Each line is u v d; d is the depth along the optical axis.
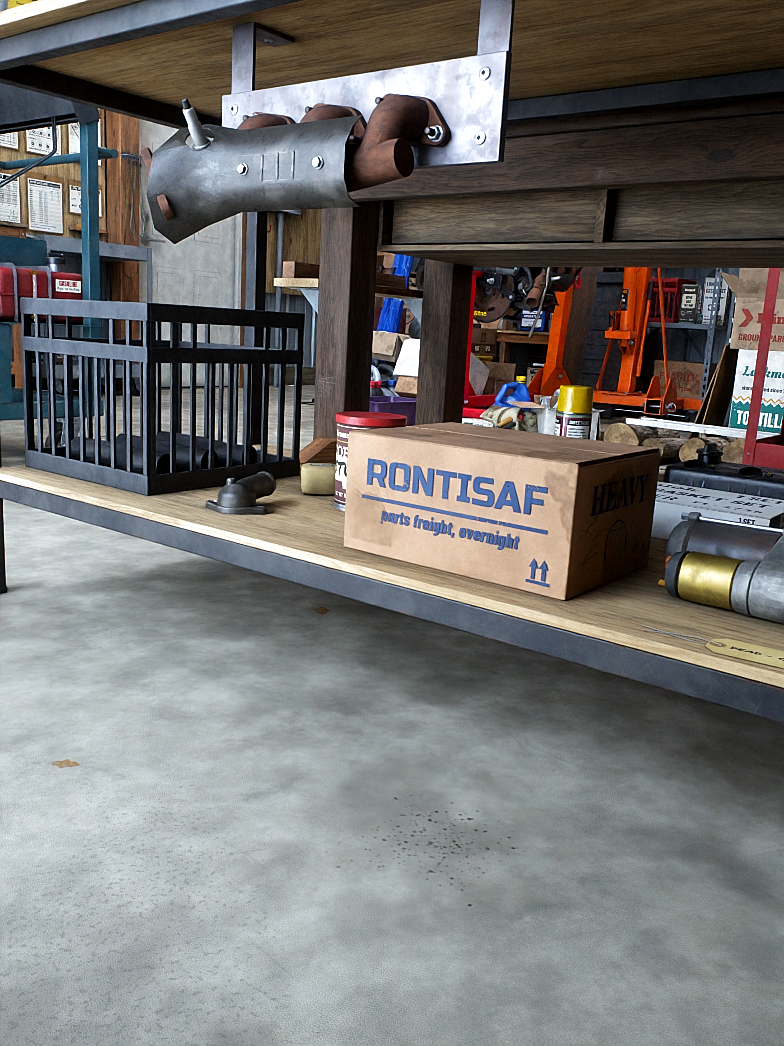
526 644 0.902
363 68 1.357
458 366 2.272
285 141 1.038
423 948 0.723
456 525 0.992
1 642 1.332
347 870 0.821
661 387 5.878
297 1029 0.633
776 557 0.900
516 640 0.909
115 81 1.514
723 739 1.140
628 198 1.631
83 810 0.895
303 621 1.502
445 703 1.202
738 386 4.083
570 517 0.907
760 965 0.725
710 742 1.129
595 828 0.915
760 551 0.931
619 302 5.778
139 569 1.755
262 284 1.913
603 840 0.894
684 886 0.825
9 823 0.865
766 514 1.186
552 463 0.911
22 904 0.749
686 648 0.801
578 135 1.509
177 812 0.901
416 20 1.134
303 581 1.081
